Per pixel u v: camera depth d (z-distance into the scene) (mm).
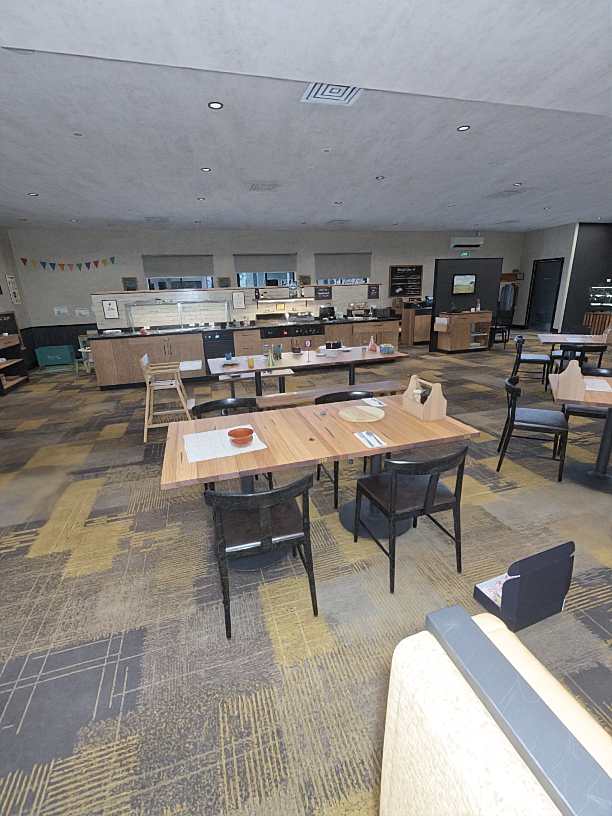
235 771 1266
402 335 10224
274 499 1579
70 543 2465
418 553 2258
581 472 3075
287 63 1836
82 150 3951
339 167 4824
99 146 3861
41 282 8656
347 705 1453
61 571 2217
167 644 1732
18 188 5233
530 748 314
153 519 2694
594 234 10615
